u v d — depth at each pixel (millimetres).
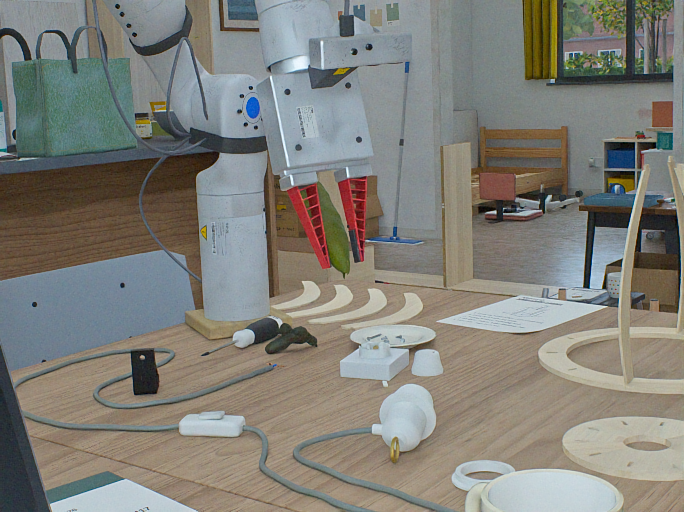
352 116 1007
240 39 7264
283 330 1295
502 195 7792
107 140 3028
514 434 977
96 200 3327
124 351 1334
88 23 6175
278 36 981
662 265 4598
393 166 7253
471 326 1406
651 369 1171
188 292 1781
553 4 9122
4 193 3052
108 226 3373
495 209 8570
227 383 1169
